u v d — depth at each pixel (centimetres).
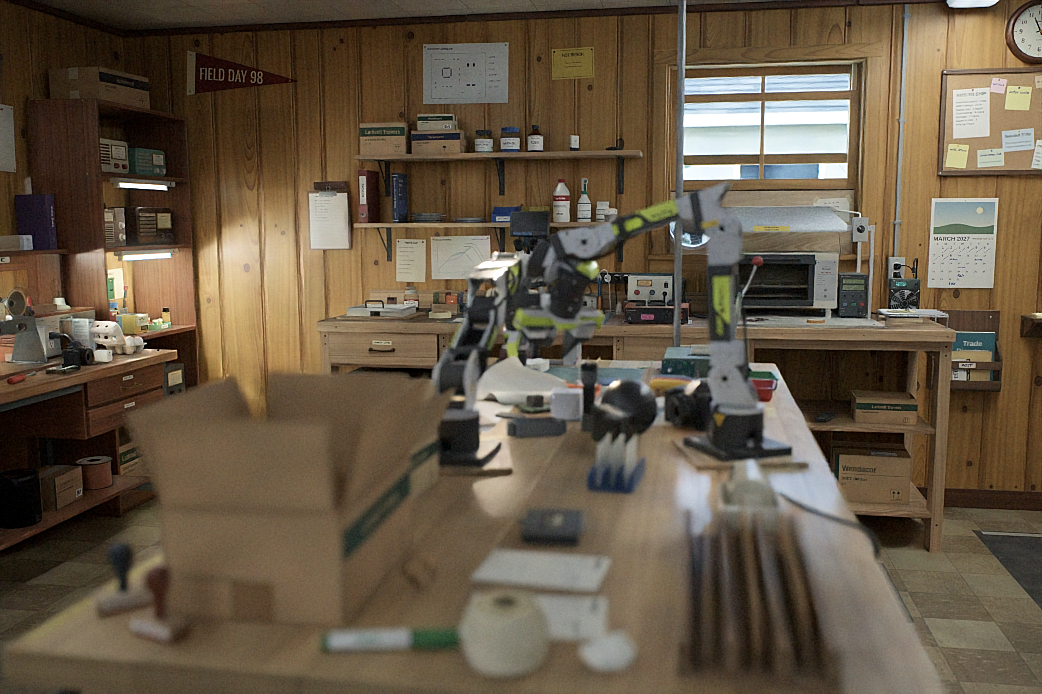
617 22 442.9
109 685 93.2
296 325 490.8
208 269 495.5
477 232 467.5
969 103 419.3
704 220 165.7
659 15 439.0
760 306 411.0
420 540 126.7
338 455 125.2
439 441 164.3
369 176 455.2
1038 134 416.1
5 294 408.4
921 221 430.5
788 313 426.7
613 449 150.4
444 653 93.3
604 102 448.5
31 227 409.6
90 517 433.8
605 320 408.3
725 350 167.9
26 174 419.7
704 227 165.7
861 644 94.8
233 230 490.1
